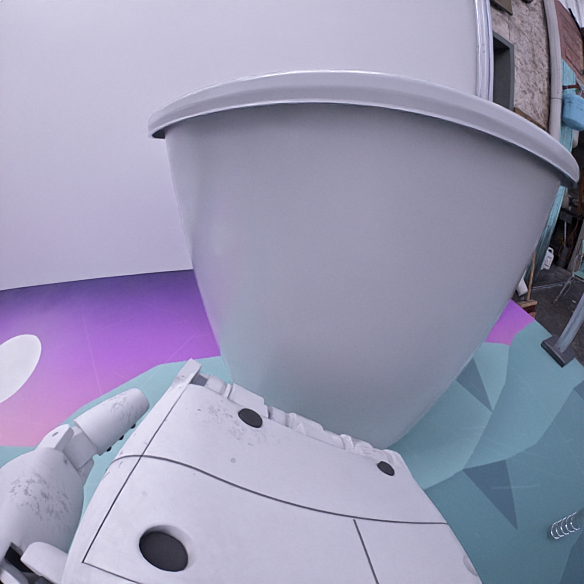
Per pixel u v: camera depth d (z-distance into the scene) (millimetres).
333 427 144
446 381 128
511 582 57
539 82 971
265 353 121
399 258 73
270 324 106
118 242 421
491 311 94
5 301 344
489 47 287
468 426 207
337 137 57
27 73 180
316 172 64
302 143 61
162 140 350
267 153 66
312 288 87
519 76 963
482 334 108
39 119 247
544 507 103
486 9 228
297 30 287
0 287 376
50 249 384
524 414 203
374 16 278
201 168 82
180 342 311
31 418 166
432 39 305
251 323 113
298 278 87
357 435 151
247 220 82
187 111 61
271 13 262
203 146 76
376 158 58
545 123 1169
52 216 353
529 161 51
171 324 340
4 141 231
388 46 316
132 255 442
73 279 432
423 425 216
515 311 387
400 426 154
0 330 267
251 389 159
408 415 143
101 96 275
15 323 292
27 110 225
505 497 130
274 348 115
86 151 318
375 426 143
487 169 54
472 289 80
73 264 416
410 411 138
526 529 94
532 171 54
